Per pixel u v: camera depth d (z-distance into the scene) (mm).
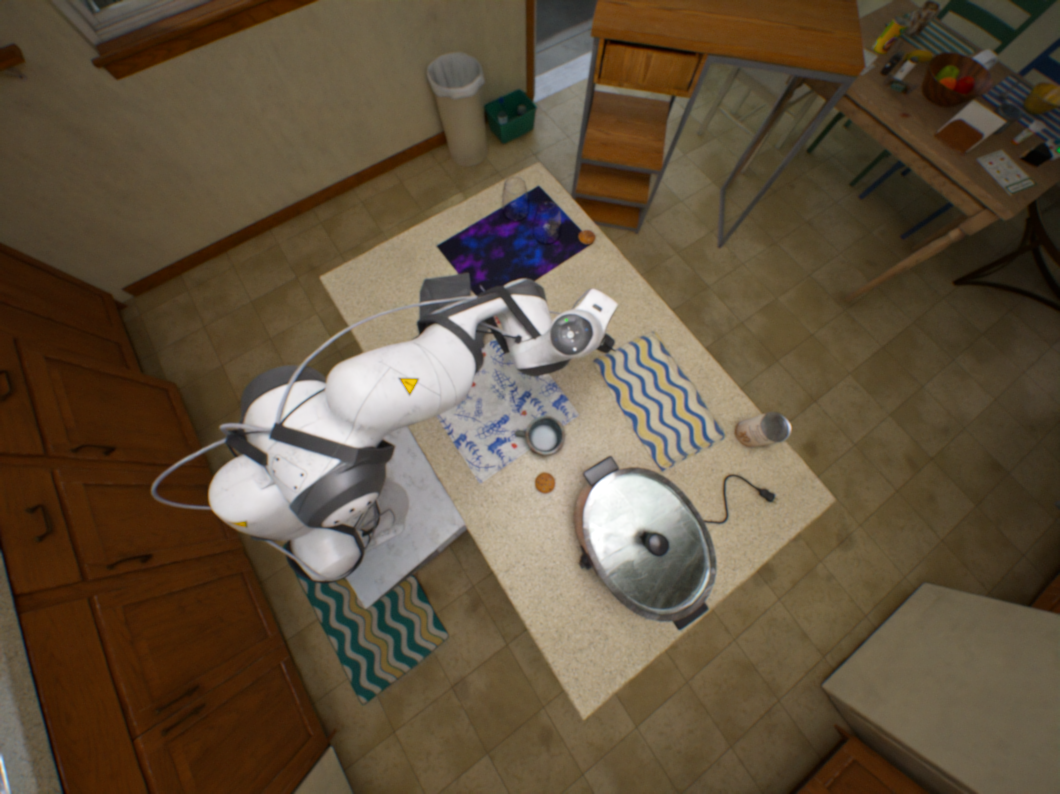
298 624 1569
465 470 874
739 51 1233
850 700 1358
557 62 2602
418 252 1050
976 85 1445
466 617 1584
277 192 2024
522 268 1037
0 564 829
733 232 2010
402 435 1026
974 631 1294
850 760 1307
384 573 924
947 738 1083
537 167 1146
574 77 2552
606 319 655
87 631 923
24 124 1302
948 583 1638
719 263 2121
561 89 2522
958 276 2115
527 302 583
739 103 2395
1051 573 1653
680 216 2216
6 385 1082
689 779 1426
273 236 2147
